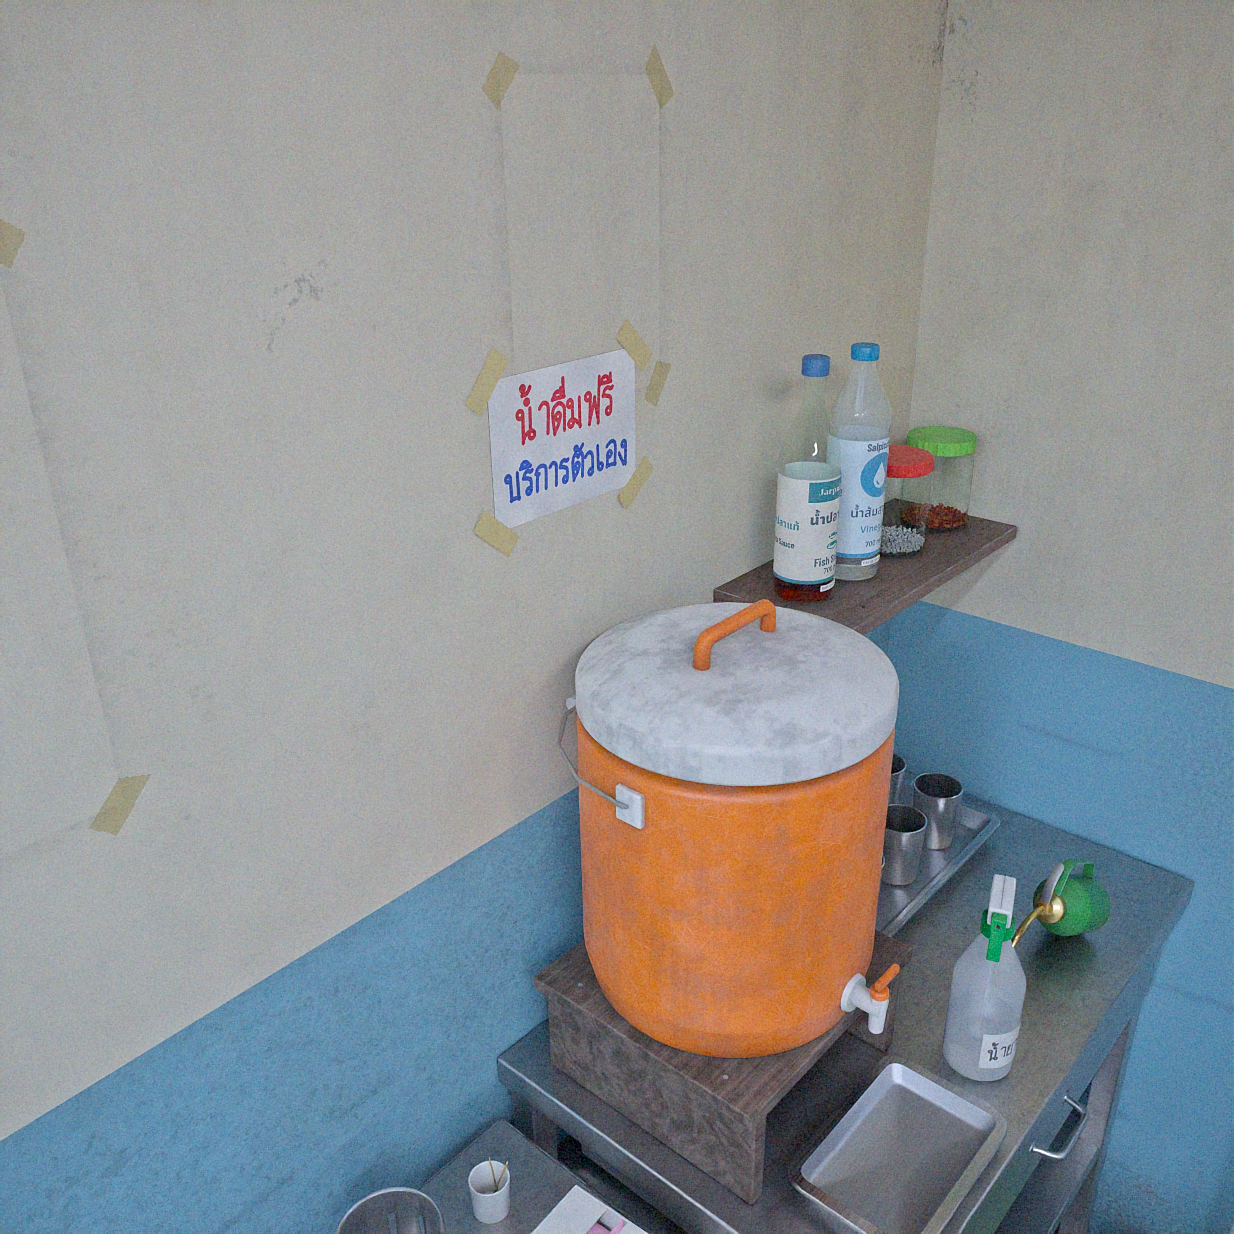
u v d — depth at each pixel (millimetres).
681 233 1201
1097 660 1636
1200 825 1613
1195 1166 1802
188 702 904
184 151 785
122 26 733
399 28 884
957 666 1794
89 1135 944
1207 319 1397
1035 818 1790
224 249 825
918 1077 1280
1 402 739
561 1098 1288
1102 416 1519
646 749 1016
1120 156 1402
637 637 1144
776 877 1042
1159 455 1487
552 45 1003
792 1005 1115
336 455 947
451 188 962
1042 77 1432
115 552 825
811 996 1121
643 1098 1226
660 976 1116
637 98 1099
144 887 920
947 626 1783
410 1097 1249
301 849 1035
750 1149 1129
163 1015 968
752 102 1231
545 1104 1301
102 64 730
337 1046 1140
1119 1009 1537
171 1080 994
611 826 1088
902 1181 1179
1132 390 1483
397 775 1101
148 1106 982
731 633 1094
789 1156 1213
